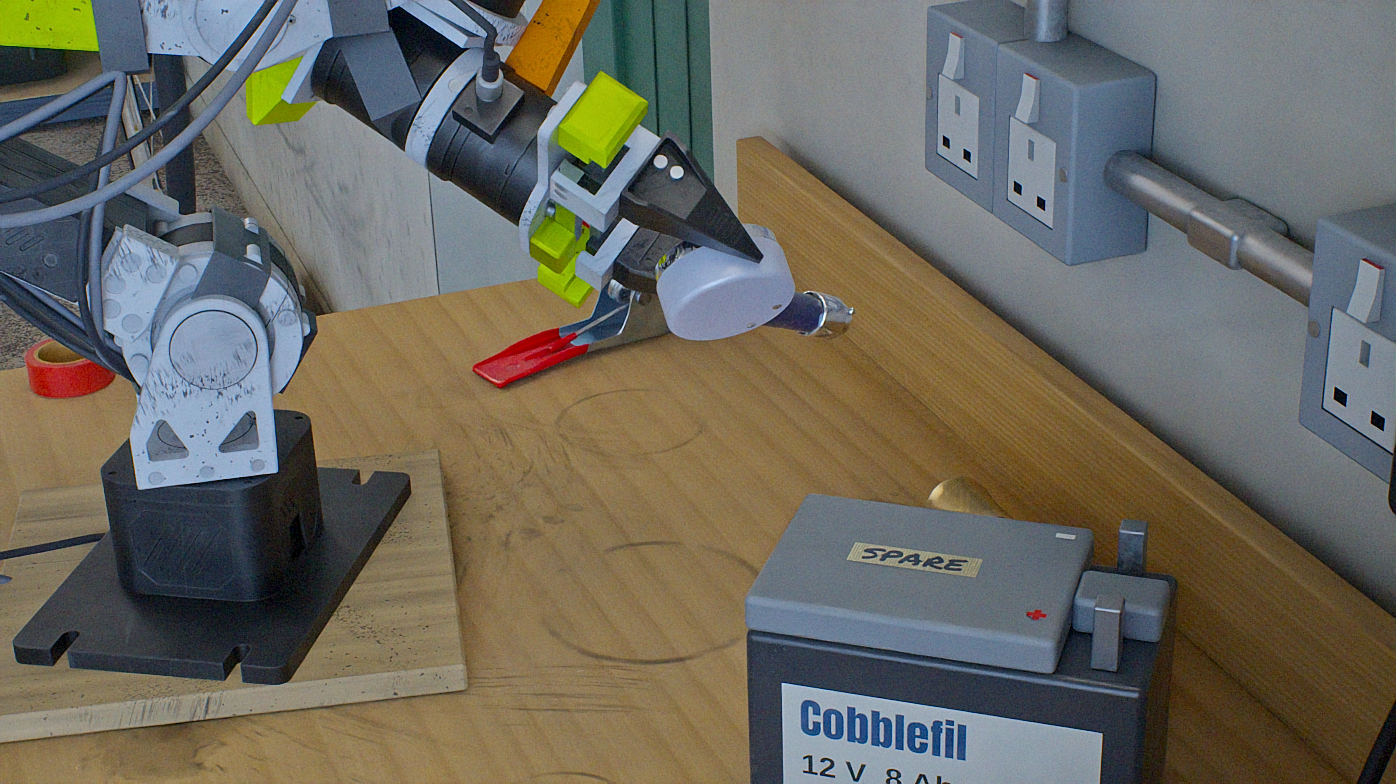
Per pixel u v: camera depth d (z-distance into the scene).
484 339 1.290
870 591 0.811
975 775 0.810
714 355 1.258
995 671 0.790
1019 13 1.058
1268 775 0.876
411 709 0.940
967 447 1.143
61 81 4.267
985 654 0.787
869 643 0.801
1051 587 0.809
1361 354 0.795
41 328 1.021
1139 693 0.774
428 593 1.000
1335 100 0.850
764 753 0.838
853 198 1.310
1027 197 1.013
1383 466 0.794
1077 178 0.972
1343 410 0.811
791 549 0.841
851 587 0.814
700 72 2.055
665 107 2.169
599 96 0.859
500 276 2.485
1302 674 0.886
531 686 0.953
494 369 1.240
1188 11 0.935
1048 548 0.835
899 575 0.821
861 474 1.120
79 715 0.925
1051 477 1.062
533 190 0.910
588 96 0.858
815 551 0.839
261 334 0.938
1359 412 0.802
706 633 0.987
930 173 1.204
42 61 4.216
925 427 1.166
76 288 0.898
